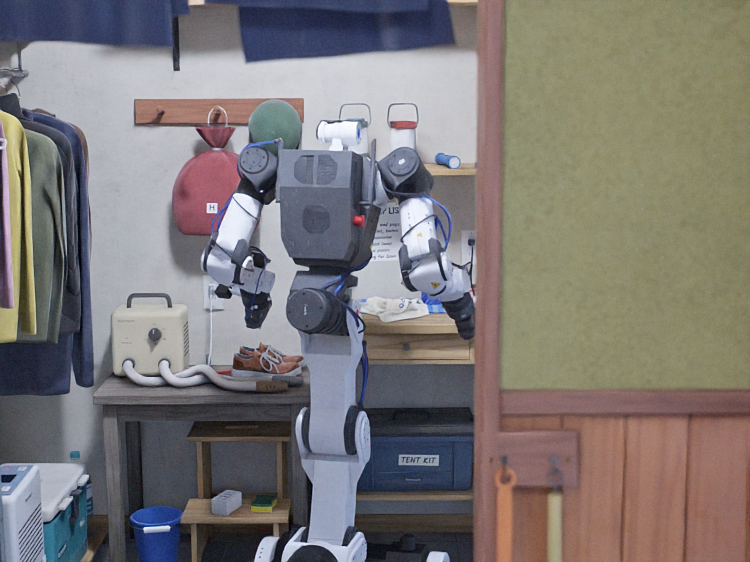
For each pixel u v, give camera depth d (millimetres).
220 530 4519
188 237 4341
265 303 3861
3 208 3520
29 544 3579
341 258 3376
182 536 4498
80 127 4278
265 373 4185
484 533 1858
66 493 3978
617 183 1792
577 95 1771
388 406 4440
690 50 1759
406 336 3992
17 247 3669
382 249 4340
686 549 1878
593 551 1880
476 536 1958
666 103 1772
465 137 4271
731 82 1766
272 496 4180
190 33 4219
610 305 1824
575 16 1752
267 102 4179
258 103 4240
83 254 4086
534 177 1792
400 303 4078
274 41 1849
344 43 1842
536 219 1803
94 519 4517
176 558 4248
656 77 1766
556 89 1770
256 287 3760
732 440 1847
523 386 1846
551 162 1788
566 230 1805
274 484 4495
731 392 1824
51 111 4270
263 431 4245
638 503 1866
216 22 4212
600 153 1785
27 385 4170
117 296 4380
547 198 1797
